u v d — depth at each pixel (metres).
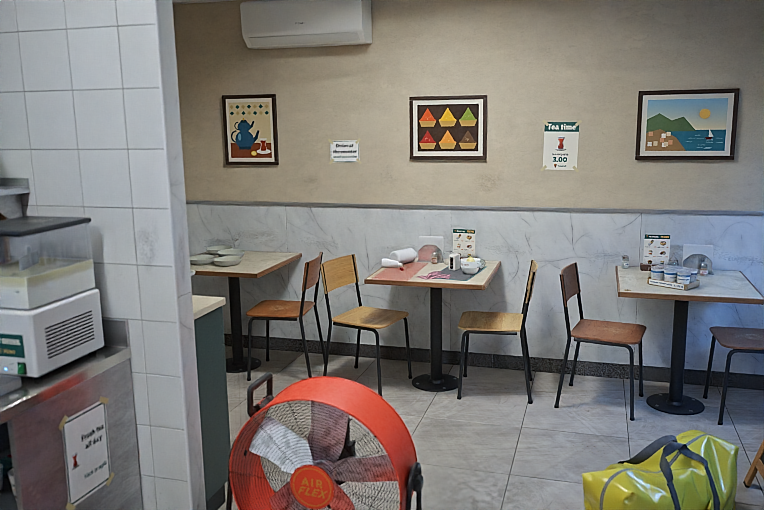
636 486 2.711
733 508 3.112
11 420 2.081
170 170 2.435
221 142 5.212
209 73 5.138
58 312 2.319
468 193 4.769
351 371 4.917
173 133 2.443
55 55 2.461
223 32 5.050
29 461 2.150
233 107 5.116
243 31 4.788
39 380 2.266
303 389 2.588
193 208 5.377
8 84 2.537
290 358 5.204
